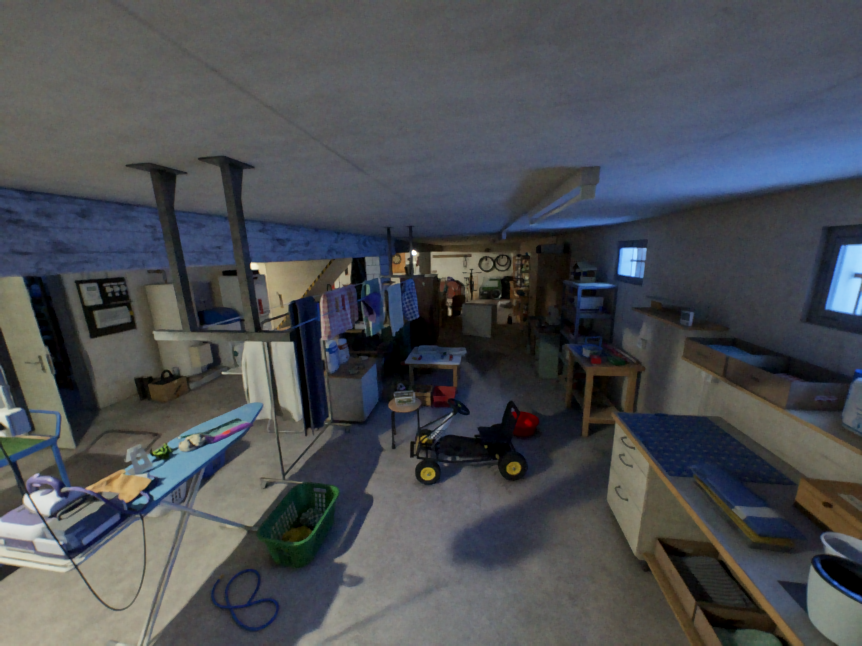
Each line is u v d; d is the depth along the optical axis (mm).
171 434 3943
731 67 501
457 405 3058
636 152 944
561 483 2913
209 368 5881
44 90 504
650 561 2009
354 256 4247
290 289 8313
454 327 9007
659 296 3071
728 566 1897
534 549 2282
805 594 1117
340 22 377
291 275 8219
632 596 1956
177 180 1100
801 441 1709
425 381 5310
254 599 2008
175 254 994
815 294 1674
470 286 11033
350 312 2449
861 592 1005
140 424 4208
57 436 2434
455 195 1573
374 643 1762
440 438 3303
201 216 1912
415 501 2757
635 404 3522
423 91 545
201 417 4342
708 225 2420
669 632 1769
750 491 1447
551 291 6291
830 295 1609
